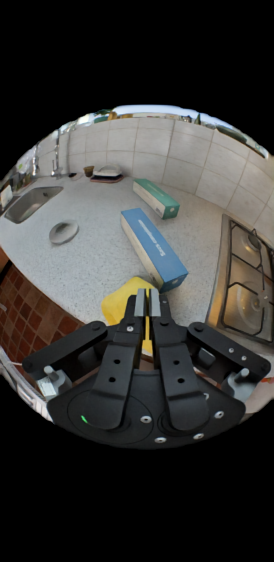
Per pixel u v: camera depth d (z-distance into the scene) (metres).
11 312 0.950
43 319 1.021
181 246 0.368
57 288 0.274
